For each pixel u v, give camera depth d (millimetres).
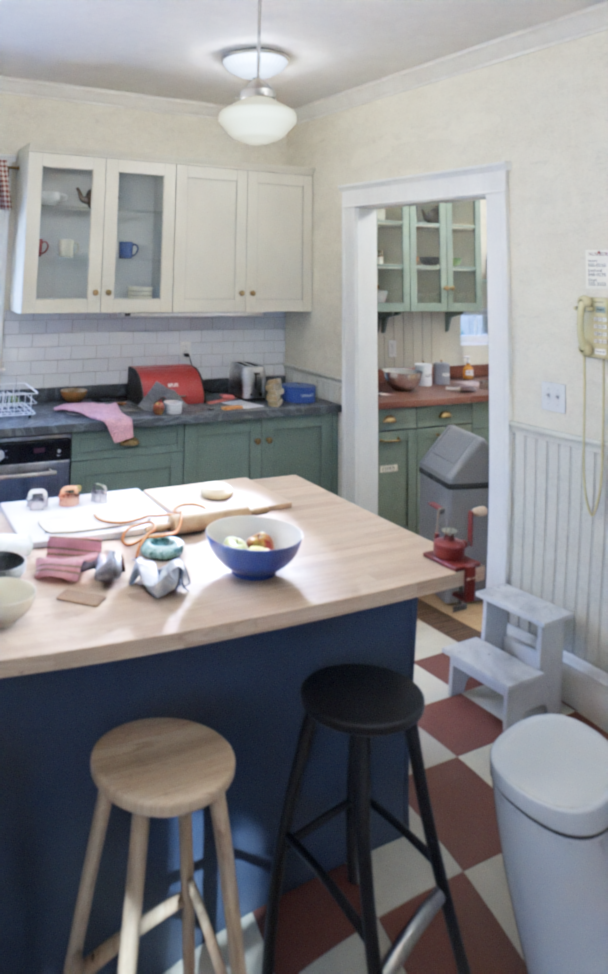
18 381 4029
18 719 1610
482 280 5254
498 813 1689
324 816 1810
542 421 2947
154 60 3690
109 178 4016
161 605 1652
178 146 4576
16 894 1576
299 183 4543
